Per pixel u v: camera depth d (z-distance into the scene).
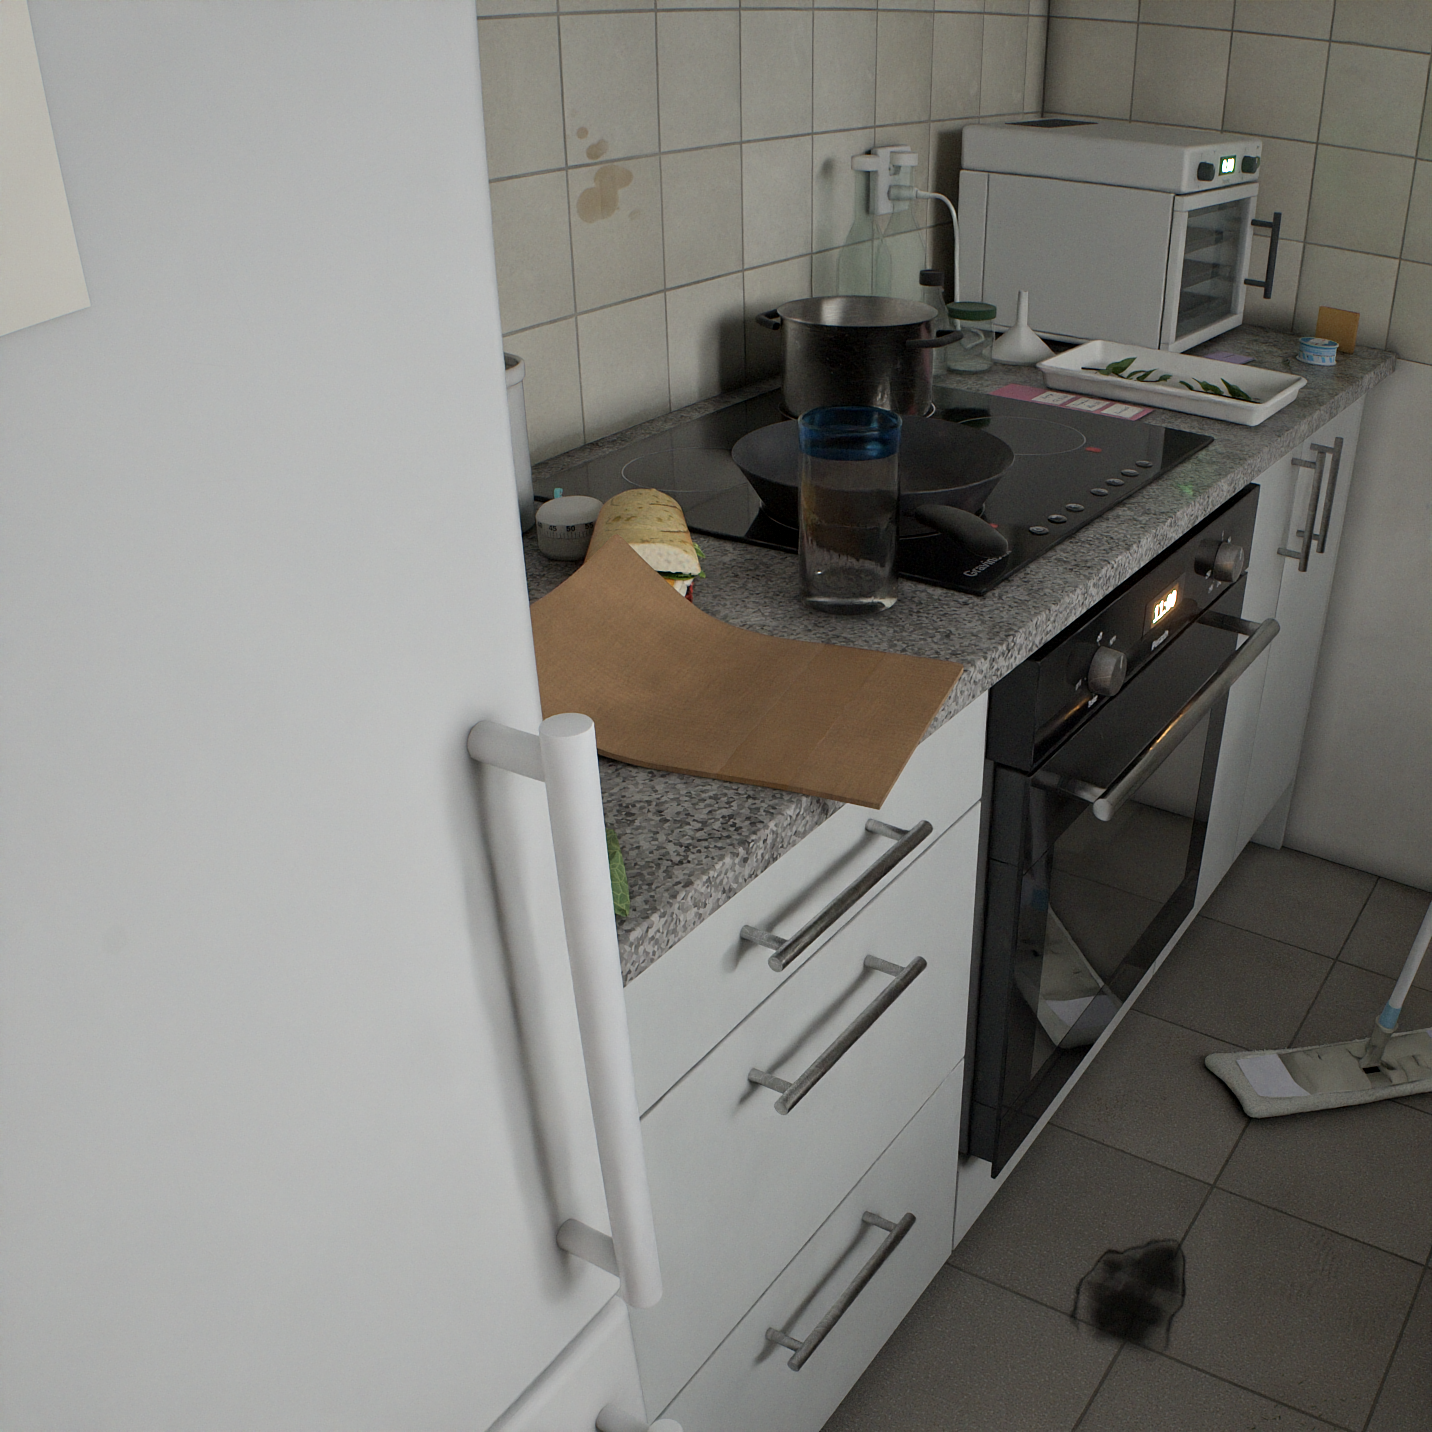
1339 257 1.987
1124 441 1.504
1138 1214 1.856
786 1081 1.008
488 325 0.503
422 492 0.506
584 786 0.561
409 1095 0.616
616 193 1.361
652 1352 1.020
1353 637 2.314
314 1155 0.572
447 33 0.431
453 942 0.610
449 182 0.460
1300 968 2.298
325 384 0.448
